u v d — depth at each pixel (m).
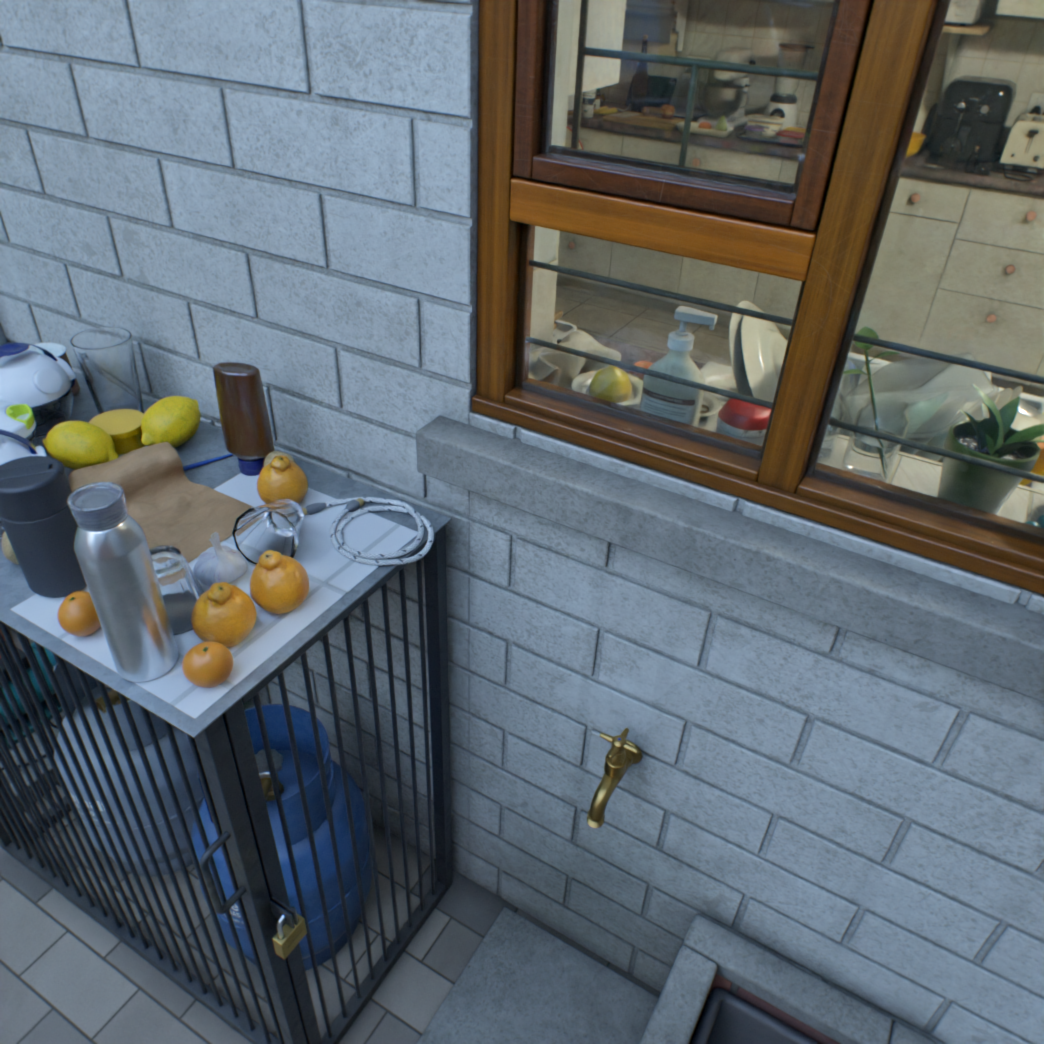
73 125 1.215
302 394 1.249
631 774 1.292
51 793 1.878
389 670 1.213
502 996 1.552
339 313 1.126
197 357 1.339
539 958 1.613
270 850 1.067
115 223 1.276
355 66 0.926
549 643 1.239
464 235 0.962
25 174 1.332
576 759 1.346
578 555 1.120
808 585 0.892
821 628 0.976
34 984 1.543
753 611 1.015
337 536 1.121
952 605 0.837
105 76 1.132
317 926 1.472
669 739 1.208
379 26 0.887
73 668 1.587
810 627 0.984
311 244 1.091
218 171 1.119
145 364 1.432
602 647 1.187
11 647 1.098
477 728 1.448
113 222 1.278
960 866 1.046
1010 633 0.806
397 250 1.023
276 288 1.165
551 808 1.453
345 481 1.247
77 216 1.316
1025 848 0.981
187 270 1.244
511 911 1.688
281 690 0.992
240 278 1.193
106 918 1.604
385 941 1.540
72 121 1.212
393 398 1.153
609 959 1.607
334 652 1.569
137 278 1.316
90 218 1.302
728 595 1.023
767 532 0.929
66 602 0.932
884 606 0.857
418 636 1.403
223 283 1.217
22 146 1.300
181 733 1.584
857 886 1.158
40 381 1.259
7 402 1.212
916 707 0.963
